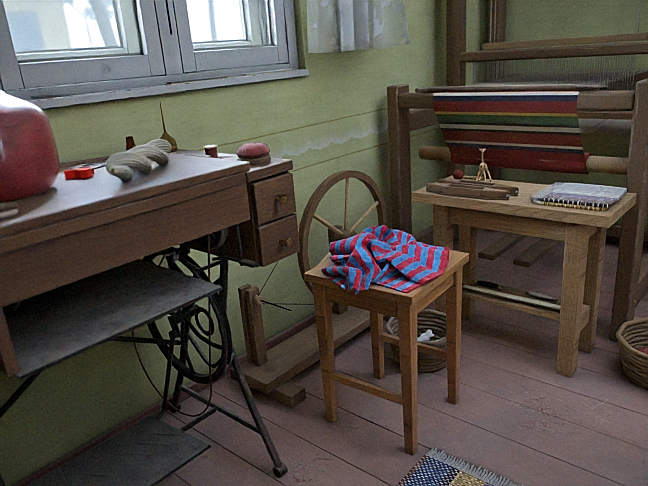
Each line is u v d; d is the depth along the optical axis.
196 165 1.139
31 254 0.846
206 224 1.084
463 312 2.072
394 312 1.315
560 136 1.832
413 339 1.310
